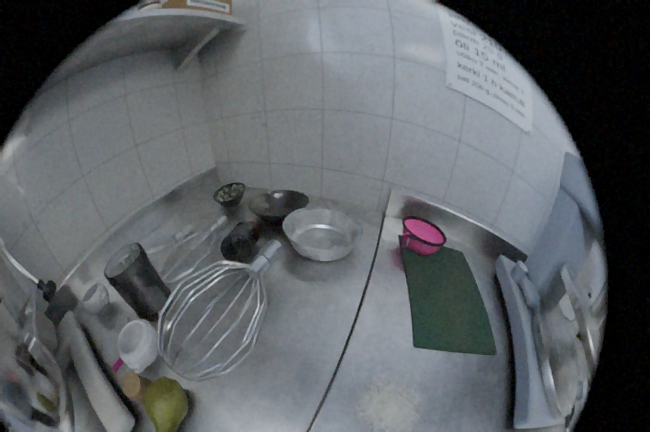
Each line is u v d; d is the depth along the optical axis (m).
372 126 0.403
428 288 0.354
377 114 0.369
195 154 0.626
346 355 0.283
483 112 0.180
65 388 0.125
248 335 0.314
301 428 0.216
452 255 0.422
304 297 0.360
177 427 0.191
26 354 0.064
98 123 0.231
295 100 0.429
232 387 0.256
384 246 0.451
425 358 0.263
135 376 0.221
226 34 0.250
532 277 0.245
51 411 0.069
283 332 0.315
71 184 0.254
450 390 0.218
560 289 0.150
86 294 0.317
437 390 0.224
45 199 0.186
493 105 0.137
